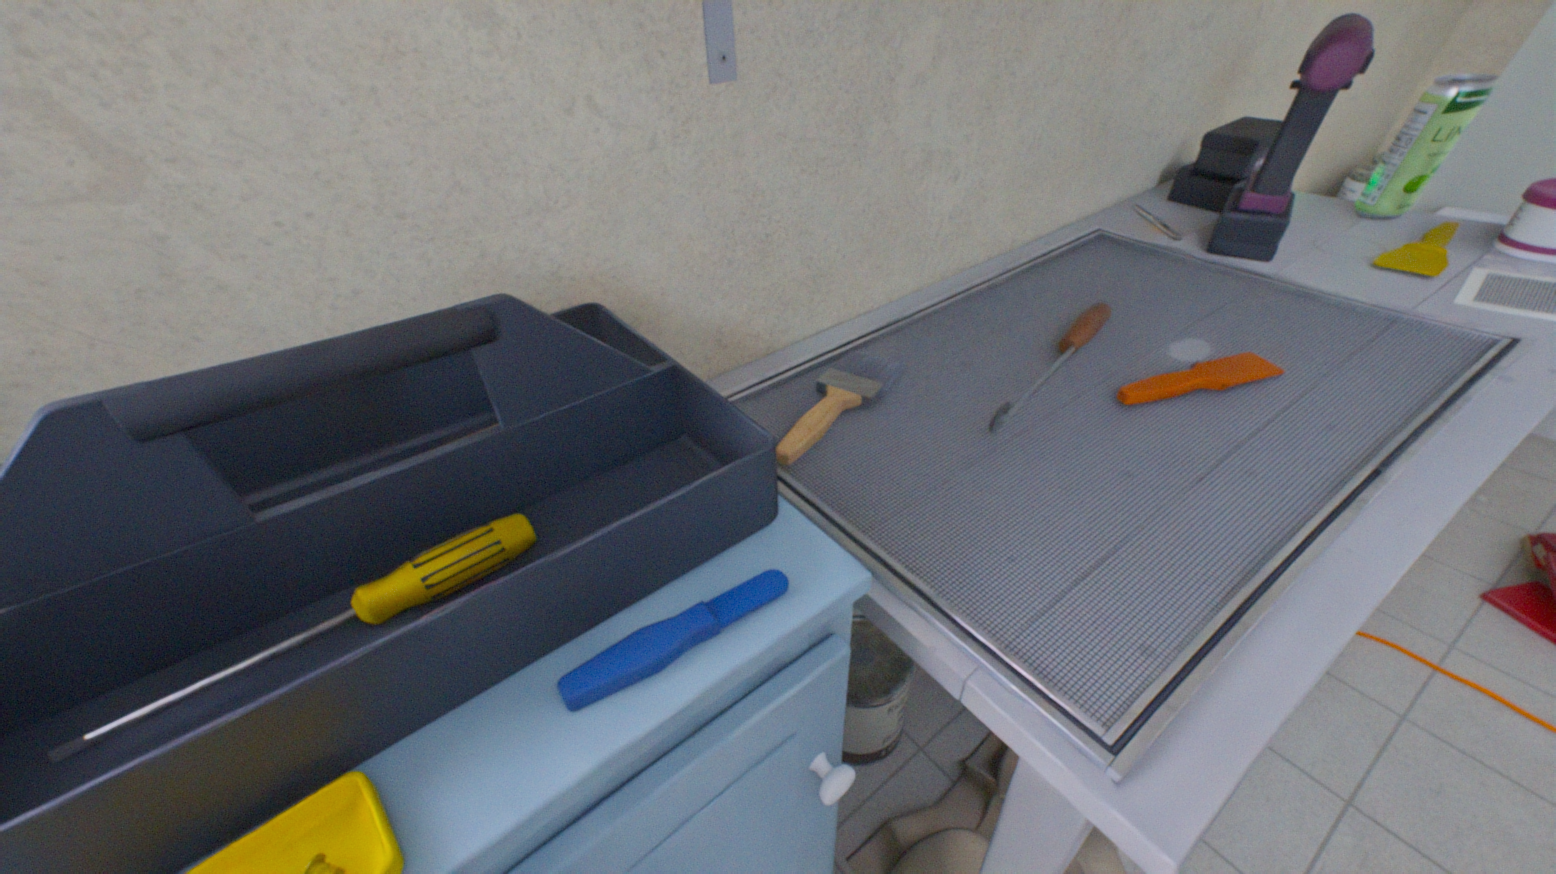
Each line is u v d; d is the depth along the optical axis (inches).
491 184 19.35
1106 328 30.37
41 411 11.87
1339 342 29.63
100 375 16.60
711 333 27.07
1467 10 65.03
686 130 22.21
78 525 12.79
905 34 26.07
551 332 16.27
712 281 25.83
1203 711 16.60
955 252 34.93
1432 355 28.69
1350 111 61.03
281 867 11.99
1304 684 17.22
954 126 30.25
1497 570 58.52
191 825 11.69
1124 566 20.05
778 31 22.66
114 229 15.58
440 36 17.18
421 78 17.32
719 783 16.29
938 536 20.97
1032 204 37.29
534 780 12.97
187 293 16.70
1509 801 44.80
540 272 21.42
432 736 13.69
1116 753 15.52
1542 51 63.22
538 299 21.81
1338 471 23.30
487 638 13.53
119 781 10.63
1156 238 38.63
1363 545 20.76
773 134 24.39
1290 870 41.16
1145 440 24.63
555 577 13.85
